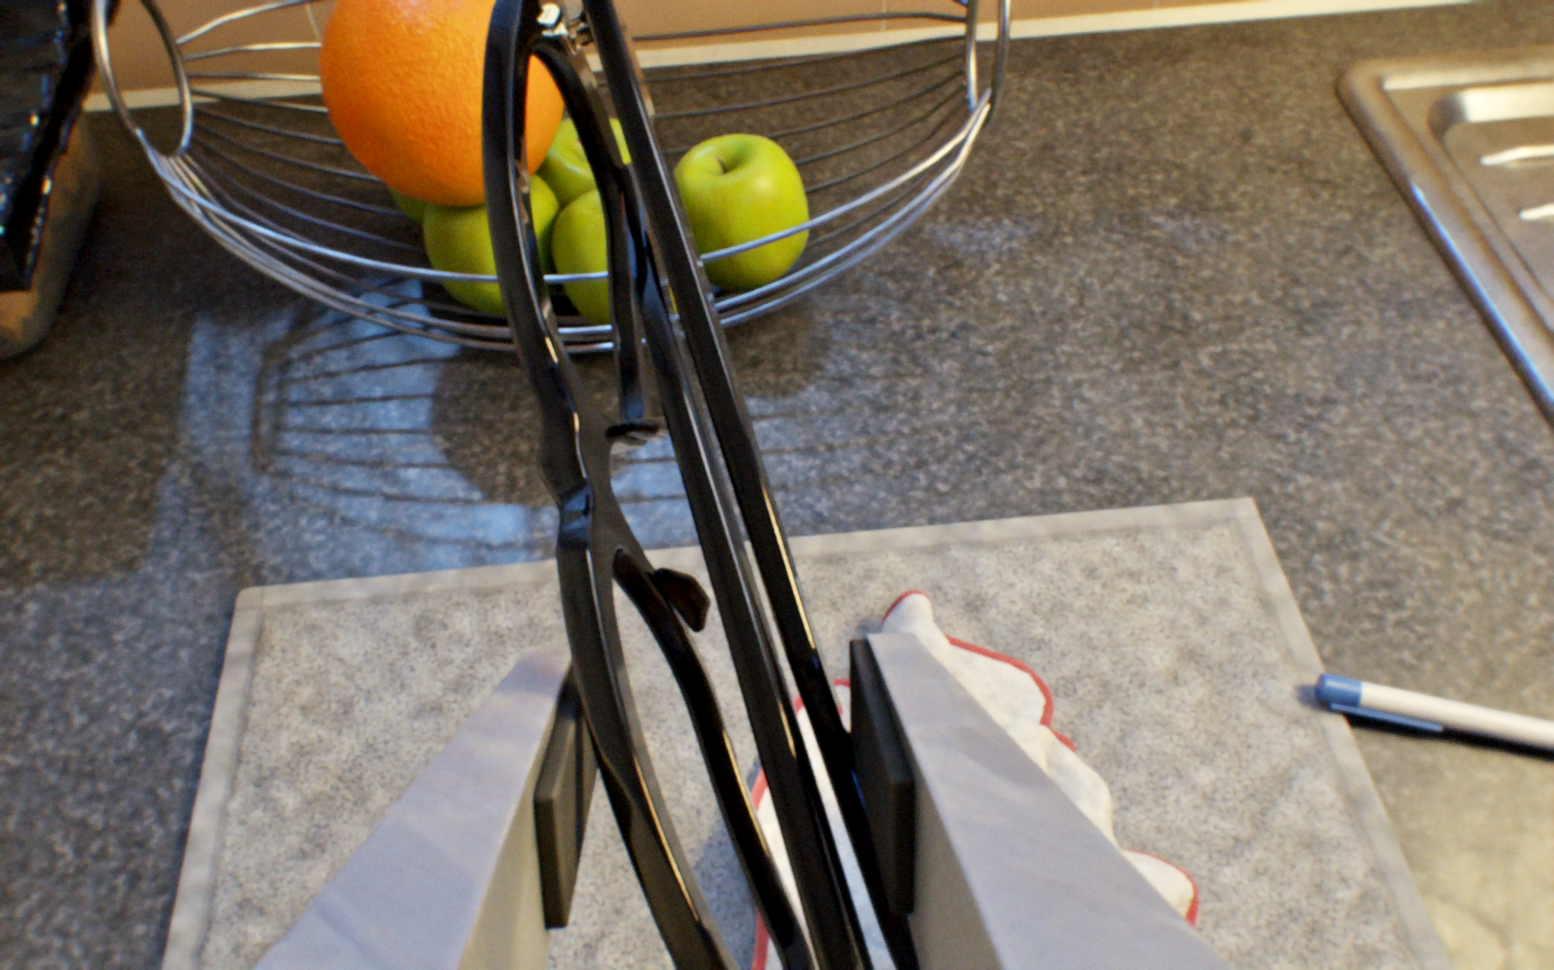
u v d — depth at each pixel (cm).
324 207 58.0
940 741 10.0
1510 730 38.5
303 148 60.9
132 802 39.8
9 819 39.6
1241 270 53.1
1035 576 43.4
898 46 51.4
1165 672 40.9
